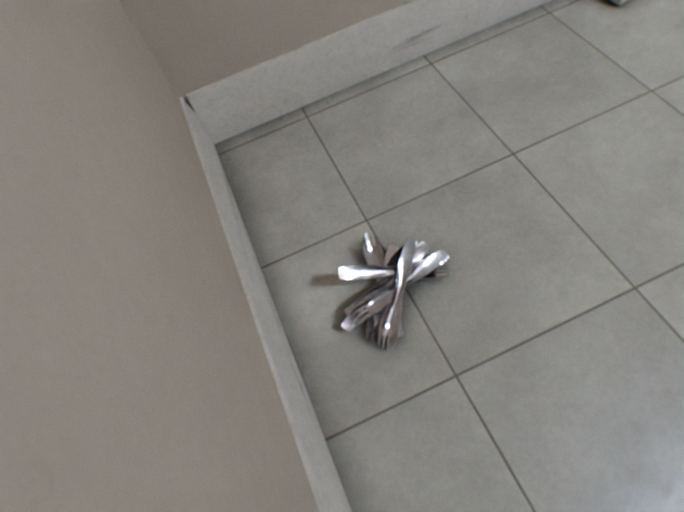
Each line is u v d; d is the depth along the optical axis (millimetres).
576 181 702
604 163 711
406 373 593
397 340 618
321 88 873
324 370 613
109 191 262
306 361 624
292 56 794
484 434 541
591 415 534
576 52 847
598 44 848
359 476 540
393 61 893
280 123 878
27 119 203
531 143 754
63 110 248
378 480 534
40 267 162
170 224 360
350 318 622
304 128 860
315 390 601
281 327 639
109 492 145
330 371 611
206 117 817
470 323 614
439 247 682
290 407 478
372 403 581
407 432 556
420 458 539
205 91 780
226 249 564
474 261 660
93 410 155
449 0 831
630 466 502
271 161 829
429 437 549
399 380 590
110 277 214
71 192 213
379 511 518
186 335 281
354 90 892
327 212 749
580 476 504
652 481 491
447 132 797
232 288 491
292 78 825
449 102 833
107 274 212
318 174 795
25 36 243
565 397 548
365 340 625
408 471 534
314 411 587
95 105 308
